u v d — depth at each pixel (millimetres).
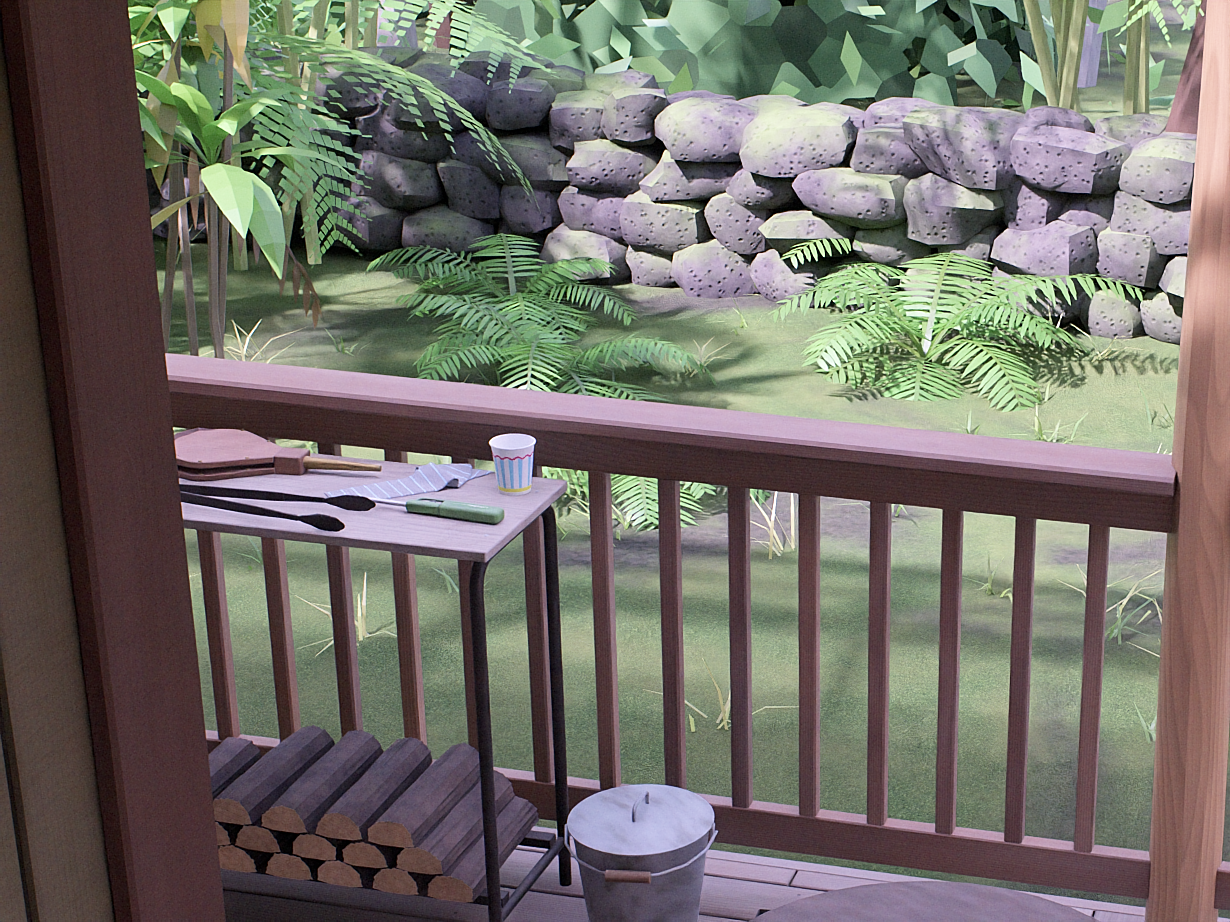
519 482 4118
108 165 1210
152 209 9205
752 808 4455
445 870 4169
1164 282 8282
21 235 1169
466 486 4159
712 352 7860
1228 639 4146
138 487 1270
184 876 1361
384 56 9070
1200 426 3967
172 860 1346
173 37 6083
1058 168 8216
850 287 8374
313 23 8604
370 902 4409
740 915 4417
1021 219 8378
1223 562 4070
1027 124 8433
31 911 1250
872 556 4212
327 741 4462
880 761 4361
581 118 8788
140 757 1301
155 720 1312
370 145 8939
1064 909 3645
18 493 1190
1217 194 3814
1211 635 4103
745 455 4186
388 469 4224
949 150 8270
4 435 1173
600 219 8839
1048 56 8839
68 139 1173
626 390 7409
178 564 1318
